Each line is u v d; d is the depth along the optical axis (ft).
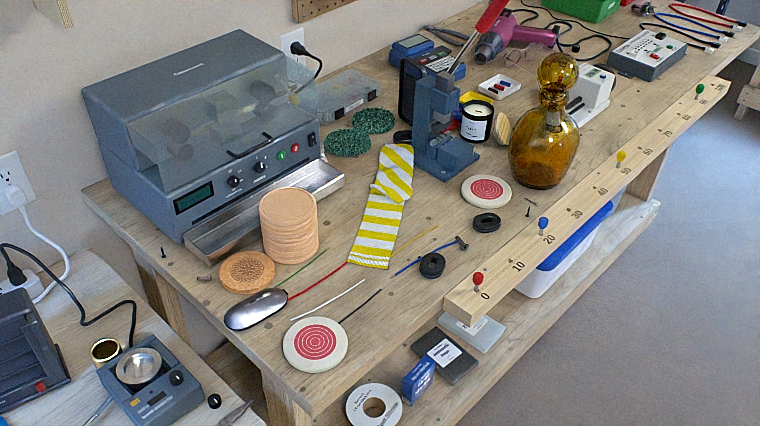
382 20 5.667
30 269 4.132
